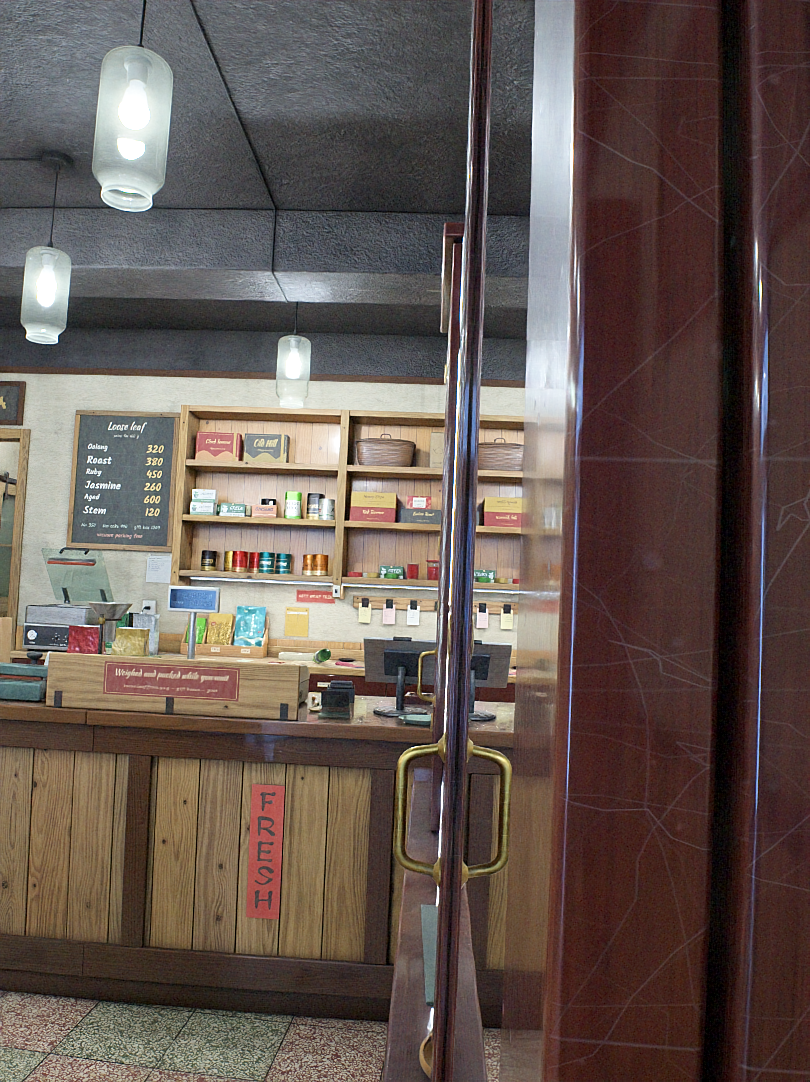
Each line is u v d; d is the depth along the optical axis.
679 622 0.098
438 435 4.353
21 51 2.172
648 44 0.102
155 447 4.606
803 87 0.098
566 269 0.105
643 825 0.096
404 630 4.501
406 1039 0.854
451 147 2.606
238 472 4.580
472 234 0.635
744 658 0.096
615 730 0.097
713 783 0.097
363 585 4.323
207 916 2.407
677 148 0.101
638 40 0.103
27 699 2.510
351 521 4.321
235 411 4.382
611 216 0.101
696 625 0.098
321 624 4.520
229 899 2.407
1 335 4.693
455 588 0.625
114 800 2.447
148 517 4.582
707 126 0.101
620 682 0.097
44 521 4.616
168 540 4.559
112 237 3.105
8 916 2.428
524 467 0.147
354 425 4.572
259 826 2.416
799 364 0.096
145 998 2.417
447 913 0.603
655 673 0.097
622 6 0.103
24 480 4.623
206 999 2.411
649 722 0.097
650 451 0.099
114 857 2.429
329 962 2.365
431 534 4.517
